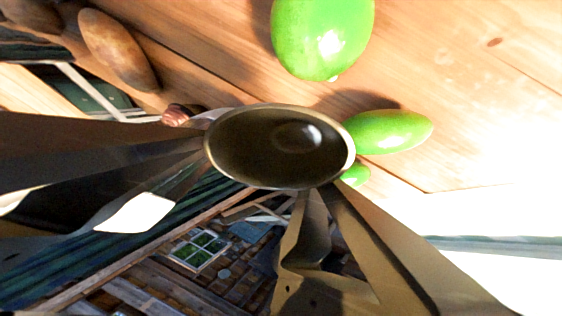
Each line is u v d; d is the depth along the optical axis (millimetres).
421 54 91
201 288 2623
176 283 2553
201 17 130
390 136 98
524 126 96
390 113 97
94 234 675
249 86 164
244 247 3420
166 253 1877
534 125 94
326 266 3178
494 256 174
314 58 85
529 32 71
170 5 133
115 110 496
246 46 133
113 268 627
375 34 93
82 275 737
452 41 83
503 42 76
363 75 112
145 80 204
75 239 643
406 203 200
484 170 127
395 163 160
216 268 3008
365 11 69
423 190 172
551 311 252
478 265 203
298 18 71
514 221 151
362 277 2146
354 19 70
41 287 539
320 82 129
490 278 216
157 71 212
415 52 92
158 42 174
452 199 163
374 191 210
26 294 523
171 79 212
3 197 58
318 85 132
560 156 100
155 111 809
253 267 3125
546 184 115
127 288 1666
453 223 190
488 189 137
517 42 74
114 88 1450
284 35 79
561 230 137
